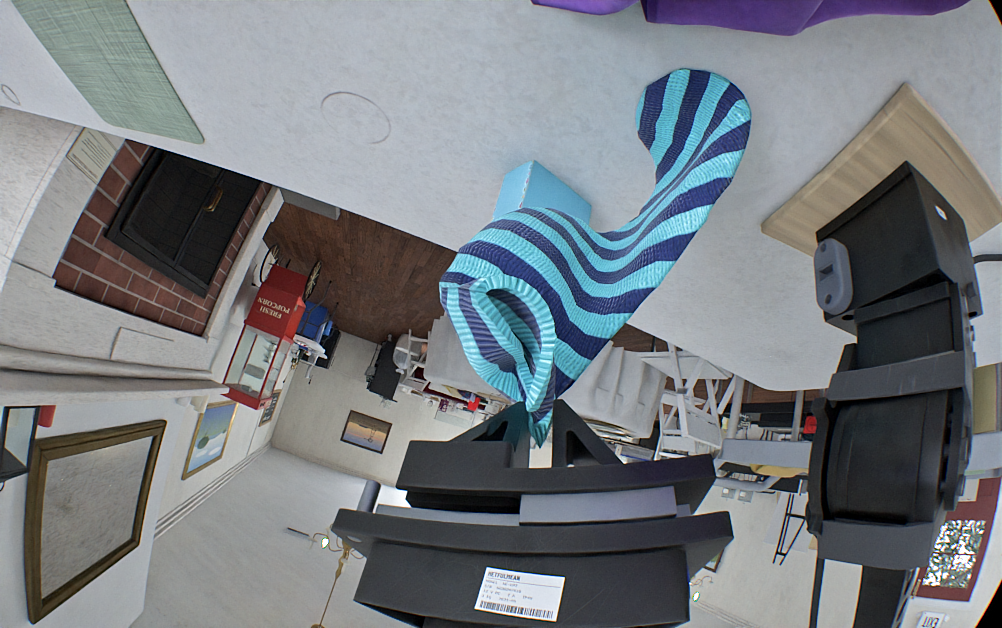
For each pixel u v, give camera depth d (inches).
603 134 7.95
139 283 43.69
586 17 5.25
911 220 3.15
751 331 13.92
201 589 79.49
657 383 69.99
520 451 4.58
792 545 68.36
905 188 3.25
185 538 103.10
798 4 2.46
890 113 2.75
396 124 10.21
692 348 18.75
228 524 130.94
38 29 6.66
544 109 7.94
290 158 13.78
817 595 3.40
